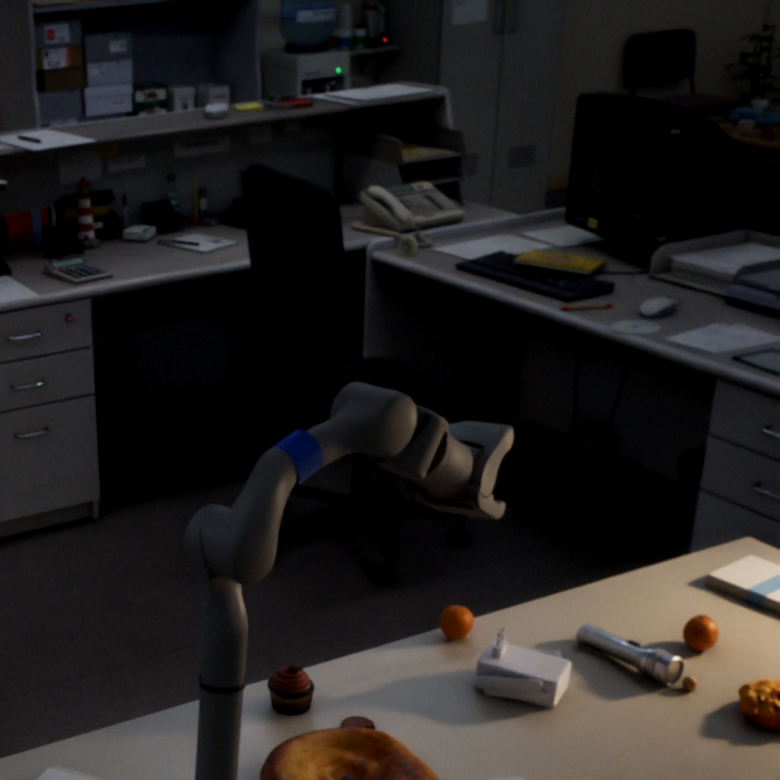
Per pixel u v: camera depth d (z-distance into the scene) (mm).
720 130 3977
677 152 3893
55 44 6392
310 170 4950
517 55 7263
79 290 4064
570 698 1986
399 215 4455
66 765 1896
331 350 3694
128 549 4228
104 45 6481
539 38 7280
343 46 7182
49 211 4358
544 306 3793
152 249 4445
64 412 4203
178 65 7035
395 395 1473
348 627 3736
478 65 7185
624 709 1954
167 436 5052
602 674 2039
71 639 3749
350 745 1851
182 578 4039
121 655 3660
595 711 1953
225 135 4757
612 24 8108
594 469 4538
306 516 4121
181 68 7048
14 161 4475
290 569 4058
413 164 4977
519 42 7237
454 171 4793
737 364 3302
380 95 4671
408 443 1523
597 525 4225
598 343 4493
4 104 6678
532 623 2183
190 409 5103
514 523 4264
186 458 4856
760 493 3292
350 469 4700
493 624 2186
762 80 8690
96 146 4573
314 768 1813
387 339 4565
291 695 1959
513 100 7360
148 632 3763
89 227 4462
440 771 1843
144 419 5036
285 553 4153
